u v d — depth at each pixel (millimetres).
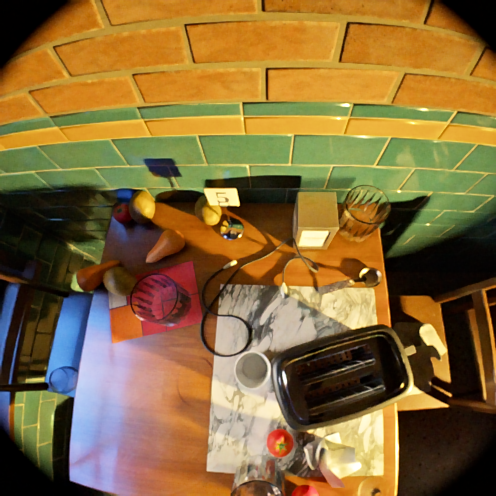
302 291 699
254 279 719
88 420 608
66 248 1231
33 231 1025
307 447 570
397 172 642
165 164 653
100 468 566
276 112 493
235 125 529
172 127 537
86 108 488
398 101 450
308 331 663
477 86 394
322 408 472
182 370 646
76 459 573
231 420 600
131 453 579
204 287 712
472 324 911
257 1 317
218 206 742
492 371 664
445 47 342
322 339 488
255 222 779
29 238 1005
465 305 930
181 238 720
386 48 361
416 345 882
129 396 628
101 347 673
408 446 1151
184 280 726
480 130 486
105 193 791
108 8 314
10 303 928
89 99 467
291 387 459
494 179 628
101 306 712
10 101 451
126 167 669
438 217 845
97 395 630
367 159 606
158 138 568
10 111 475
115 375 646
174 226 787
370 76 409
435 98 434
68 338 966
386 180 676
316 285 705
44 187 759
